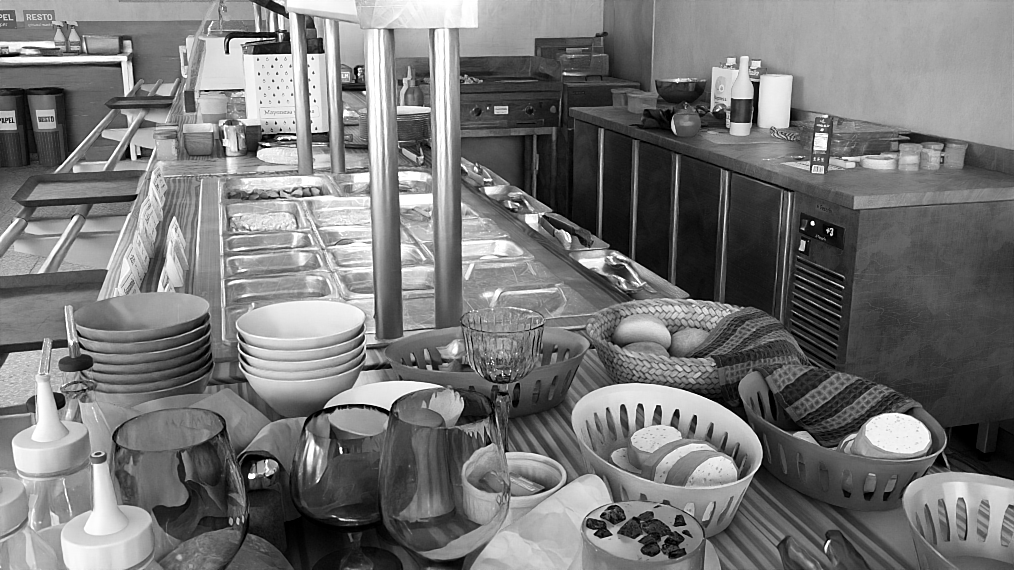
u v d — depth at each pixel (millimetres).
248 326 1127
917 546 763
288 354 1054
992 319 2864
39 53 8053
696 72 4881
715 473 878
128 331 1010
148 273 1699
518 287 1502
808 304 2924
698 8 4811
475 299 1523
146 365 1024
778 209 3045
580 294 1556
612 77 5872
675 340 1249
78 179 3005
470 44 5829
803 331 2961
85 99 8662
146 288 1611
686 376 1113
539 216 2034
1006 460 3059
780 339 1150
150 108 5372
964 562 822
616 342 1245
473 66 5842
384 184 1285
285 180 2556
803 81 3991
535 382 1095
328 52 2519
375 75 1248
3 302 1791
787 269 3026
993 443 3036
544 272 1672
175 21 8691
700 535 581
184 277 1675
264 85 3224
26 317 1707
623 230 4265
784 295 3048
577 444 1047
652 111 4006
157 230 2014
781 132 3738
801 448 912
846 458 880
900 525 886
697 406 1002
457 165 1308
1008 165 2939
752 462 890
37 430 627
